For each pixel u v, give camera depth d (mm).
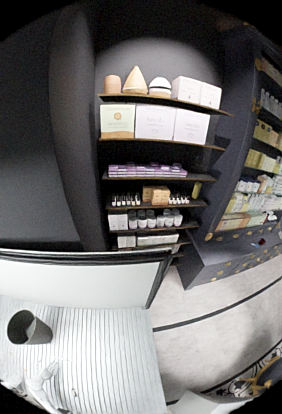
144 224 1147
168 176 893
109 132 678
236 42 319
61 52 189
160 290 1722
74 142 471
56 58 184
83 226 612
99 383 401
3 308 641
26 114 237
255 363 623
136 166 875
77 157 523
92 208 834
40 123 264
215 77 668
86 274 487
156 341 1160
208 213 1230
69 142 419
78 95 431
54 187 387
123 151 1020
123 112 619
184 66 627
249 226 1388
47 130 281
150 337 703
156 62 609
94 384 388
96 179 991
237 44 329
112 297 688
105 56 545
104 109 595
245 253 1328
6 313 619
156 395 342
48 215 448
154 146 1024
